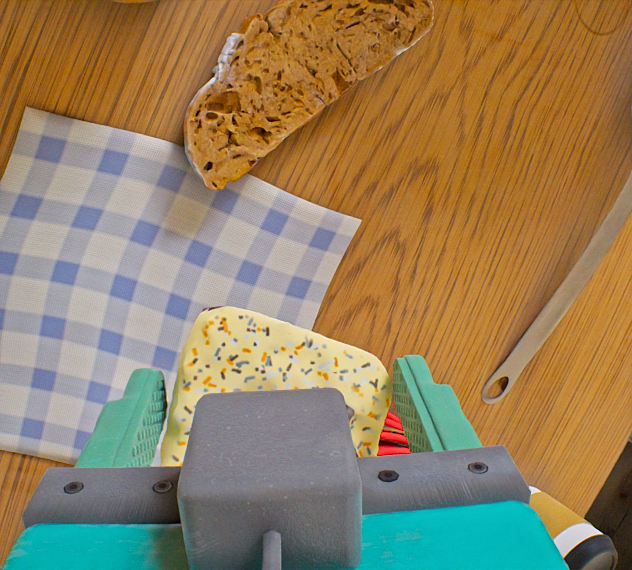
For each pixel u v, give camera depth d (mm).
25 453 389
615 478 1417
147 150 363
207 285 401
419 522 122
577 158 479
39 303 366
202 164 362
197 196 382
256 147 373
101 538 119
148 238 379
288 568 108
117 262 377
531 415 543
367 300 447
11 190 342
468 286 475
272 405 129
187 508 103
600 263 520
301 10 360
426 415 188
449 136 433
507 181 461
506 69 433
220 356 215
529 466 564
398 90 409
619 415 592
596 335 544
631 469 1376
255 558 107
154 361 403
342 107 399
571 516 513
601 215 505
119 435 180
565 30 442
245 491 103
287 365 219
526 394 533
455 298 474
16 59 325
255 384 218
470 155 443
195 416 126
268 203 399
